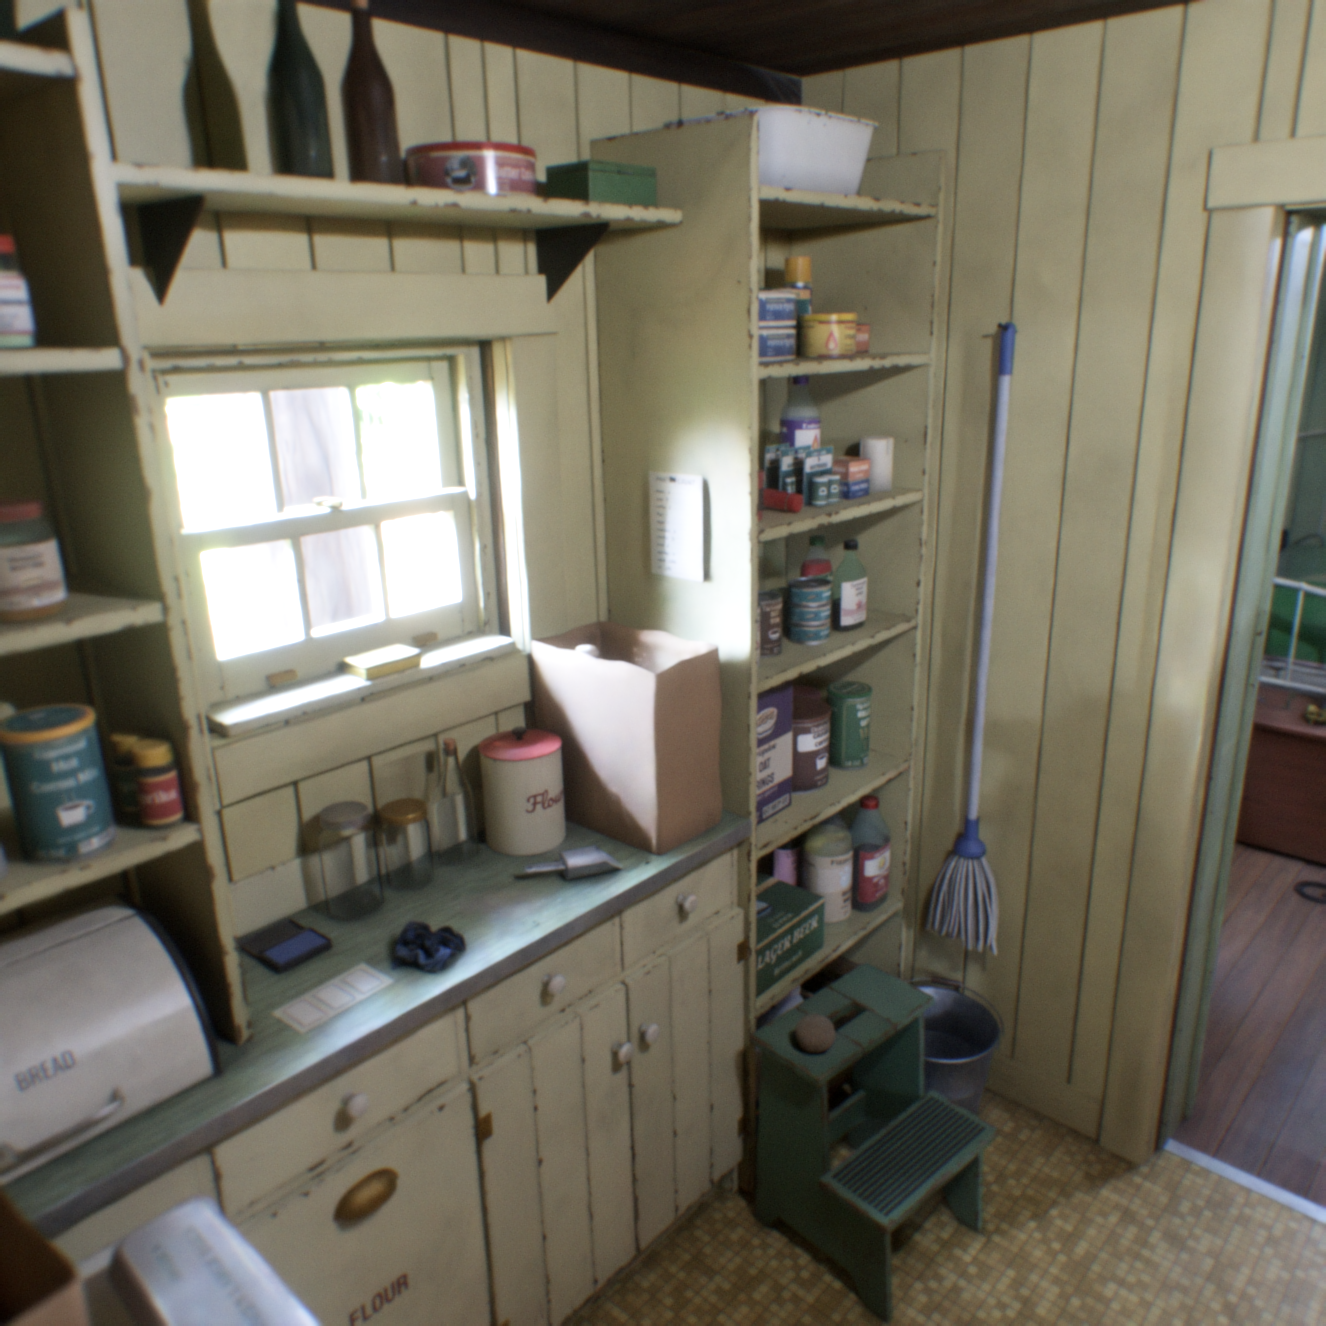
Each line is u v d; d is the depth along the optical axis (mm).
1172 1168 2338
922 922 2612
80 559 1375
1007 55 2004
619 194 1696
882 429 2323
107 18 1314
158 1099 1305
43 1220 1154
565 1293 1891
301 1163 1432
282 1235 1412
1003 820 2396
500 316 1804
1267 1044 2725
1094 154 1945
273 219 1511
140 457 1183
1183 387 1938
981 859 2396
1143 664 2105
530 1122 1736
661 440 1955
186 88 1395
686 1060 2035
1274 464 1998
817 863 2392
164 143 1388
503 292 1800
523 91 1781
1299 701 3736
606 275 1948
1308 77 1708
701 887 1994
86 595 1273
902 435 2295
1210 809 2147
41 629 1143
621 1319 2012
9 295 1085
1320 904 3355
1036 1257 2125
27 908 1439
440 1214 1623
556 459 1958
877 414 2323
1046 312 2069
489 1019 1645
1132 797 2184
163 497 1209
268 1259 1402
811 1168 2058
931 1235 2181
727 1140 2201
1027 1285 2065
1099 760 2213
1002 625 2286
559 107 1841
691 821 1947
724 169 1727
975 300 2156
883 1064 2281
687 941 1982
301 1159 1431
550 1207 1815
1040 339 2089
